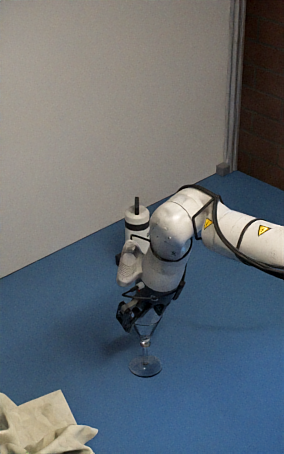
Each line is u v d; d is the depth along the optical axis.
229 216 1.201
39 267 1.891
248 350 1.633
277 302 1.767
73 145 1.854
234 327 1.695
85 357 1.620
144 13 1.851
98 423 1.467
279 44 2.099
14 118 1.706
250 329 1.689
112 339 1.667
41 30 1.667
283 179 2.264
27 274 1.867
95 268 1.885
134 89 1.922
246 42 2.183
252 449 1.411
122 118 1.932
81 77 1.792
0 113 1.675
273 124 2.217
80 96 1.812
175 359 1.612
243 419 1.472
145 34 1.878
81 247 1.961
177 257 1.307
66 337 1.674
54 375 1.577
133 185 2.052
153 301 1.422
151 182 2.097
